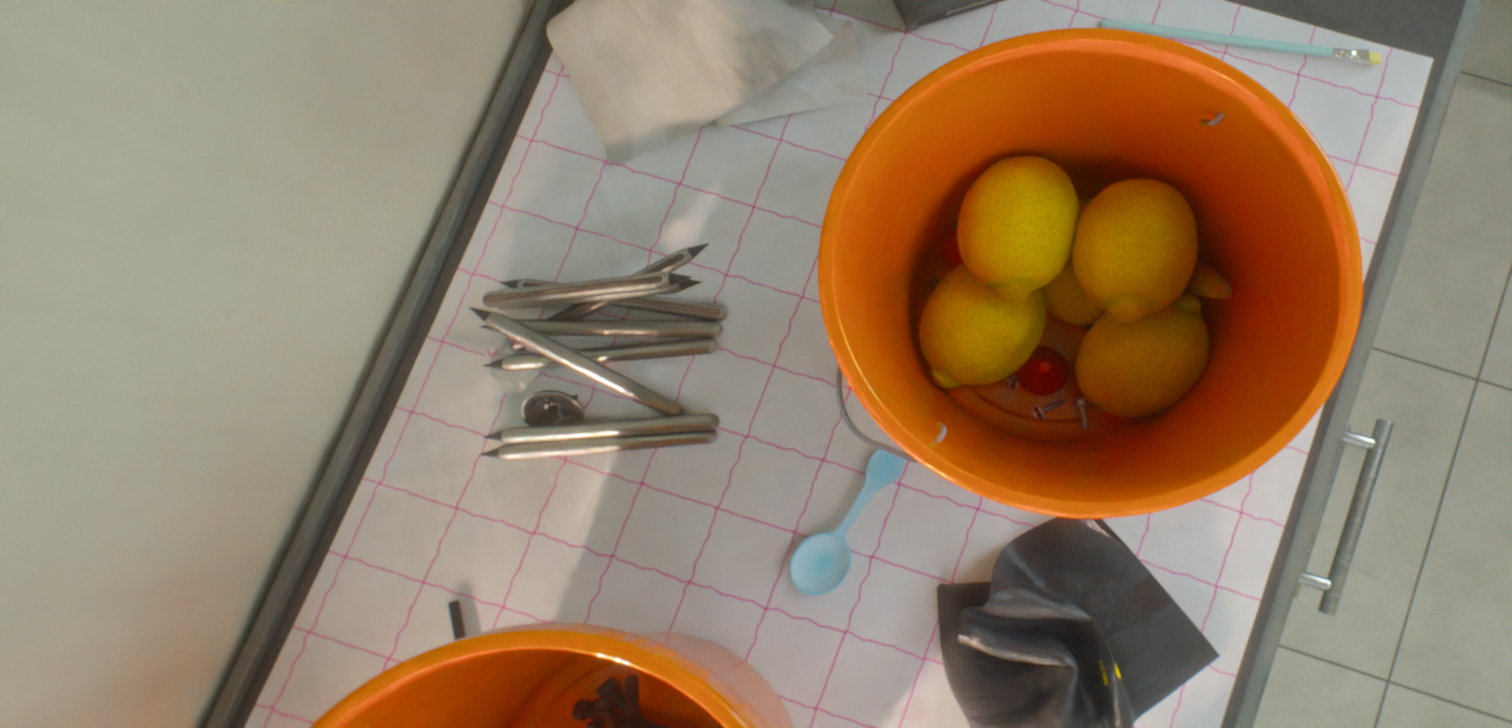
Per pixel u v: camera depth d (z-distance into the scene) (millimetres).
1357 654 1687
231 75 705
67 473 696
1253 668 927
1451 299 1762
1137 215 836
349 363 944
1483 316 1758
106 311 678
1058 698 873
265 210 778
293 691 930
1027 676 903
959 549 938
